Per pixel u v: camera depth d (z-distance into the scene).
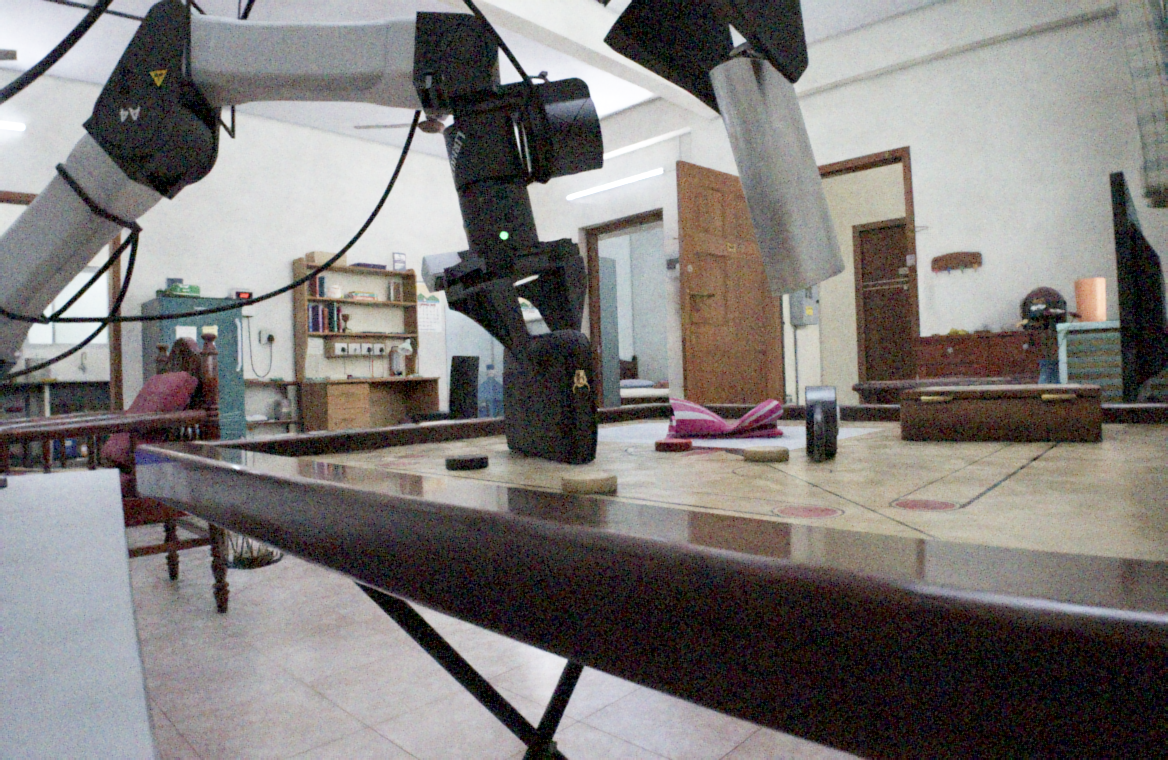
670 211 5.790
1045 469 0.378
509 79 5.246
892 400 2.346
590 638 0.191
